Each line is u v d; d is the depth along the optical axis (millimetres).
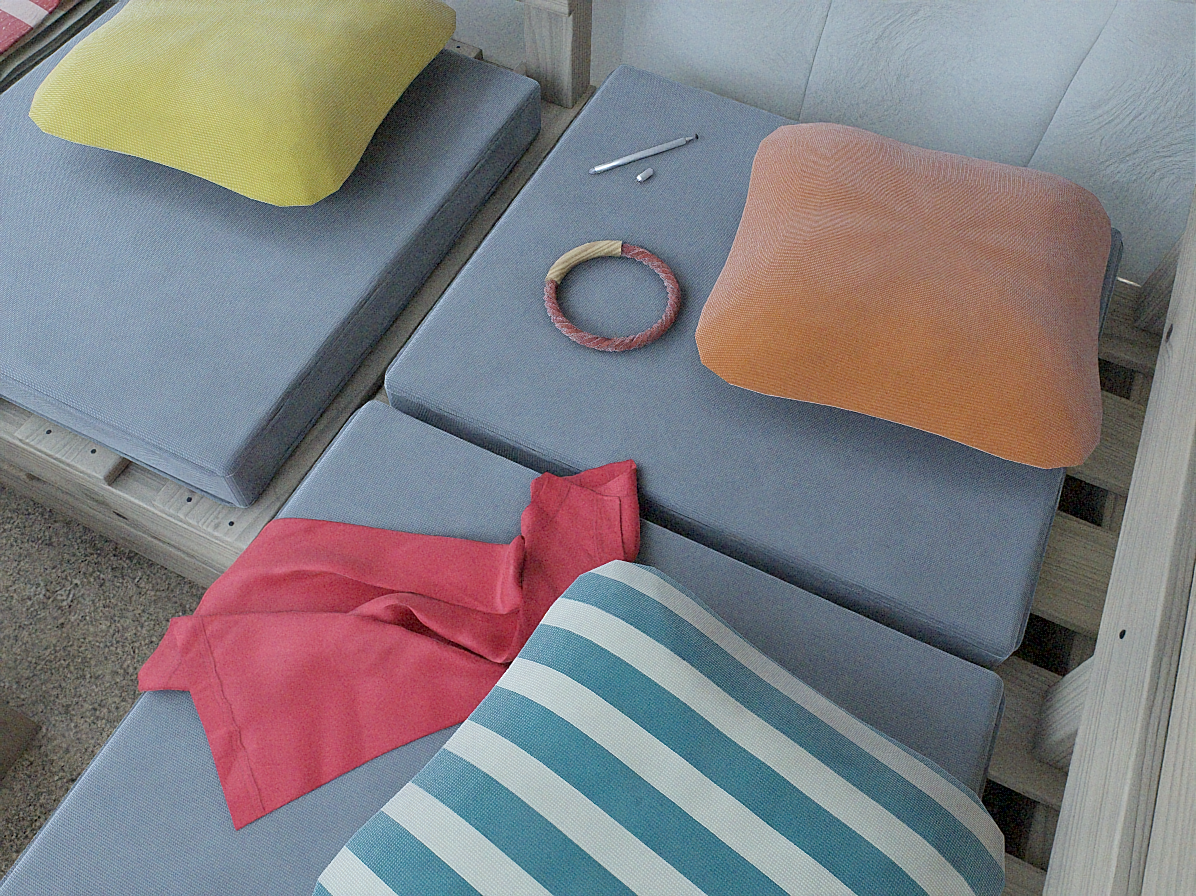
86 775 761
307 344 987
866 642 838
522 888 611
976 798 704
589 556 853
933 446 946
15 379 964
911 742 793
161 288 1019
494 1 1472
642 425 948
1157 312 1115
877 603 870
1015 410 855
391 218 1083
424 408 976
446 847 632
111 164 1113
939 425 874
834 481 922
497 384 969
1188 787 542
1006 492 922
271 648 797
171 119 1017
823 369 882
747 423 953
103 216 1070
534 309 1021
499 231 1079
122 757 766
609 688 685
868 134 1011
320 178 1009
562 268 1031
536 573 831
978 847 666
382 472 911
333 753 771
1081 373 872
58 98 1039
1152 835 558
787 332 883
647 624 721
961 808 681
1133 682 671
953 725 802
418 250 1091
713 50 1291
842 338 877
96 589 1213
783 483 919
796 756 664
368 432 934
